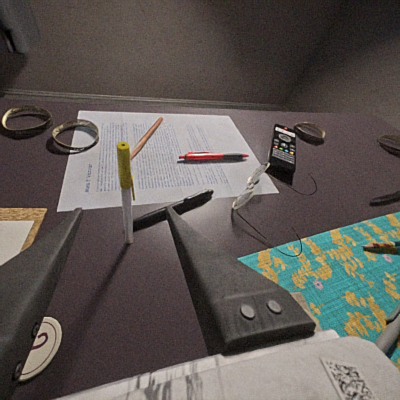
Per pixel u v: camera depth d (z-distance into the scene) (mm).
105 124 385
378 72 1578
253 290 71
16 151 303
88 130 364
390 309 237
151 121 418
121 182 154
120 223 253
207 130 430
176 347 181
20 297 60
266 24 1780
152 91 1994
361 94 1686
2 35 1091
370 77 1626
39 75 1687
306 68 2163
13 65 1605
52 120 361
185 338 186
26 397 150
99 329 180
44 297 69
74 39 1562
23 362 57
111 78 1822
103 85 1851
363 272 263
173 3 1532
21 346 55
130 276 213
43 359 161
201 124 442
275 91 2309
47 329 173
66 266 210
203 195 294
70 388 156
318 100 2045
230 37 1789
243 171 360
